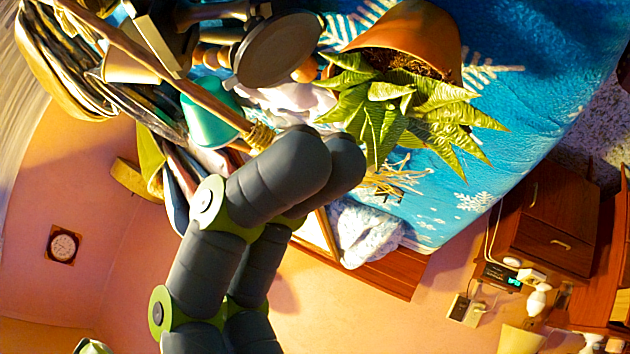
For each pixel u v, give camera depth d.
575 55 0.088
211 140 0.427
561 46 0.093
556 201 0.644
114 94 0.598
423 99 0.115
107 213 1.520
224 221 0.054
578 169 0.790
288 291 1.230
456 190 0.366
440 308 1.001
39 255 0.993
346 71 0.132
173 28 0.172
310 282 1.220
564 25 0.079
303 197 0.052
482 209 0.389
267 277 0.071
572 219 0.596
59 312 1.140
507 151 0.220
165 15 0.154
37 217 0.968
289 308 1.195
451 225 0.525
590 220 0.560
